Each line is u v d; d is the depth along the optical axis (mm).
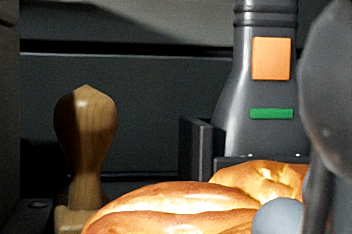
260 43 306
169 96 423
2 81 273
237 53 314
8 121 292
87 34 407
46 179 396
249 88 309
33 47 413
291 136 310
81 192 262
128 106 418
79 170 261
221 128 309
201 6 421
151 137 424
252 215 166
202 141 289
